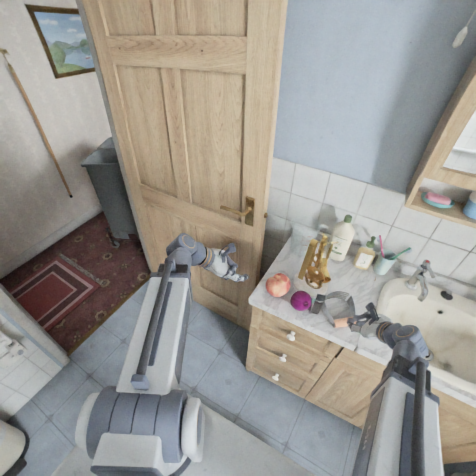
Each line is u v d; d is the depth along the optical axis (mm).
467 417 822
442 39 656
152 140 1267
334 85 852
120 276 2194
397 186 938
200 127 1066
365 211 1060
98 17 991
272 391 1521
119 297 2033
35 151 2059
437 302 978
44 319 1854
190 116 1060
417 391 402
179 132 1125
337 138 955
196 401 379
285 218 1304
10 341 1136
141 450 315
